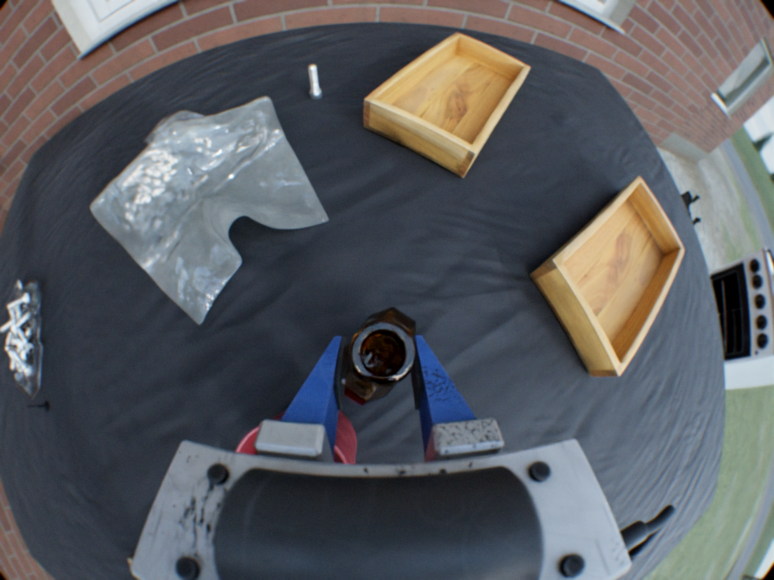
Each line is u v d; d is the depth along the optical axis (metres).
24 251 0.246
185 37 0.384
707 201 1.744
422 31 0.432
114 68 0.344
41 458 0.158
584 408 0.258
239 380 0.245
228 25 0.405
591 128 0.392
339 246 0.287
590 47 0.507
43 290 0.237
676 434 0.249
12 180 0.344
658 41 0.360
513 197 0.321
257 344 0.256
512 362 0.268
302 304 0.269
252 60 0.377
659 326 0.294
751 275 0.474
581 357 0.267
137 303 0.254
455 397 0.094
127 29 0.266
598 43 0.481
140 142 0.317
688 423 0.254
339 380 0.108
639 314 0.262
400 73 0.302
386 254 0.289
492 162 0.334
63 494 0.152
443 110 0.341
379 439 0.241
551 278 0.259
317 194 0.302
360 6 0.447
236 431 0.231
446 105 0.344
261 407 0.240
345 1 0.427
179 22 0.335
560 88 0.420
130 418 0.218
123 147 0.314
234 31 0.429
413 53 0.399
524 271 0.296
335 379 0.107
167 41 0.368
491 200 0.317
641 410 0.259
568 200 0.331
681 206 0.378
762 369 0.369
